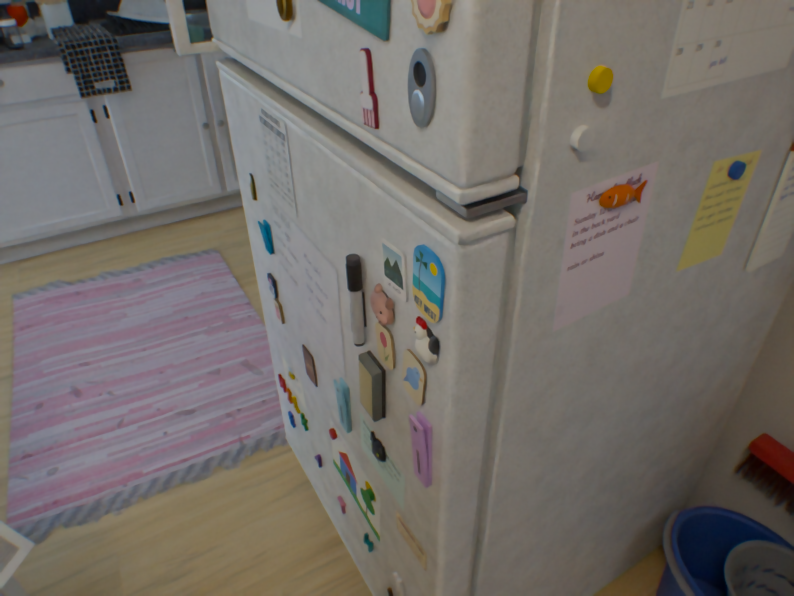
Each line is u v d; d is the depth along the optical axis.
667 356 0.844
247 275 2.495
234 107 1.004
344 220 0.707
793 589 1.134
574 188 0.536
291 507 1.544
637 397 0.861
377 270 0.664
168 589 1.358
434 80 0.444
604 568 1.240
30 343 2.109
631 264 0.658
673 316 0.787
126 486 1.591
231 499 1.565
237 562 1.415
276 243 1.029
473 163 0.454
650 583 1.362
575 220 0.560
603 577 1.273
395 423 0.770
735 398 1.127
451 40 0.413
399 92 0.499
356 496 1.088
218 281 2.444
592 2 0.436
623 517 1.126
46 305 2.308
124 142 2.514
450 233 0.495
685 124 0.578
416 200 0.539
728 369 1.018
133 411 1.827
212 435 1.744
